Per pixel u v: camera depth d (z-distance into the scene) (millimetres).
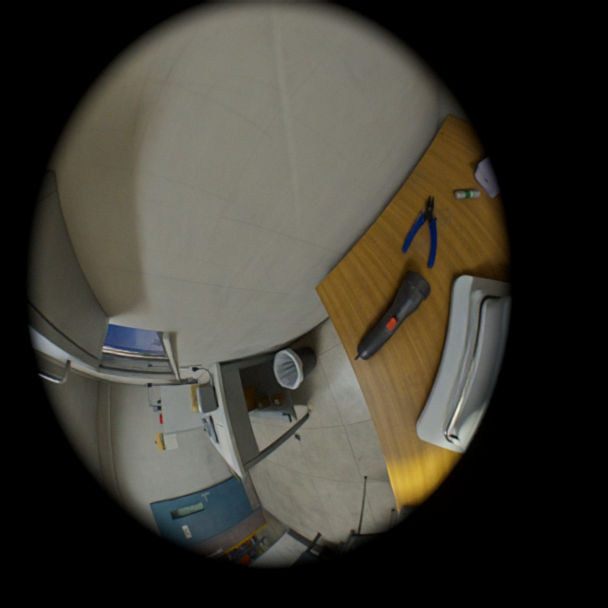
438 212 76
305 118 76
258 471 1031
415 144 82
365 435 421
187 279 175
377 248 178
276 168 112
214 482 827
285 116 73
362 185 151
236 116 65
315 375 887
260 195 129
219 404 589
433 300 88
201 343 386
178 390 968
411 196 117
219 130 69
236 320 336
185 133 59
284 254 215
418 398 70
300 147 99
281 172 116
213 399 606
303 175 125
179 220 112
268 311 364
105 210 54
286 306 385
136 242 99
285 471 742
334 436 584
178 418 774
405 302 109
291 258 229
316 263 271
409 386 90
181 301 203
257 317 368
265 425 1188
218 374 658
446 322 64
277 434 1010
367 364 160
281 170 115
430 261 92
